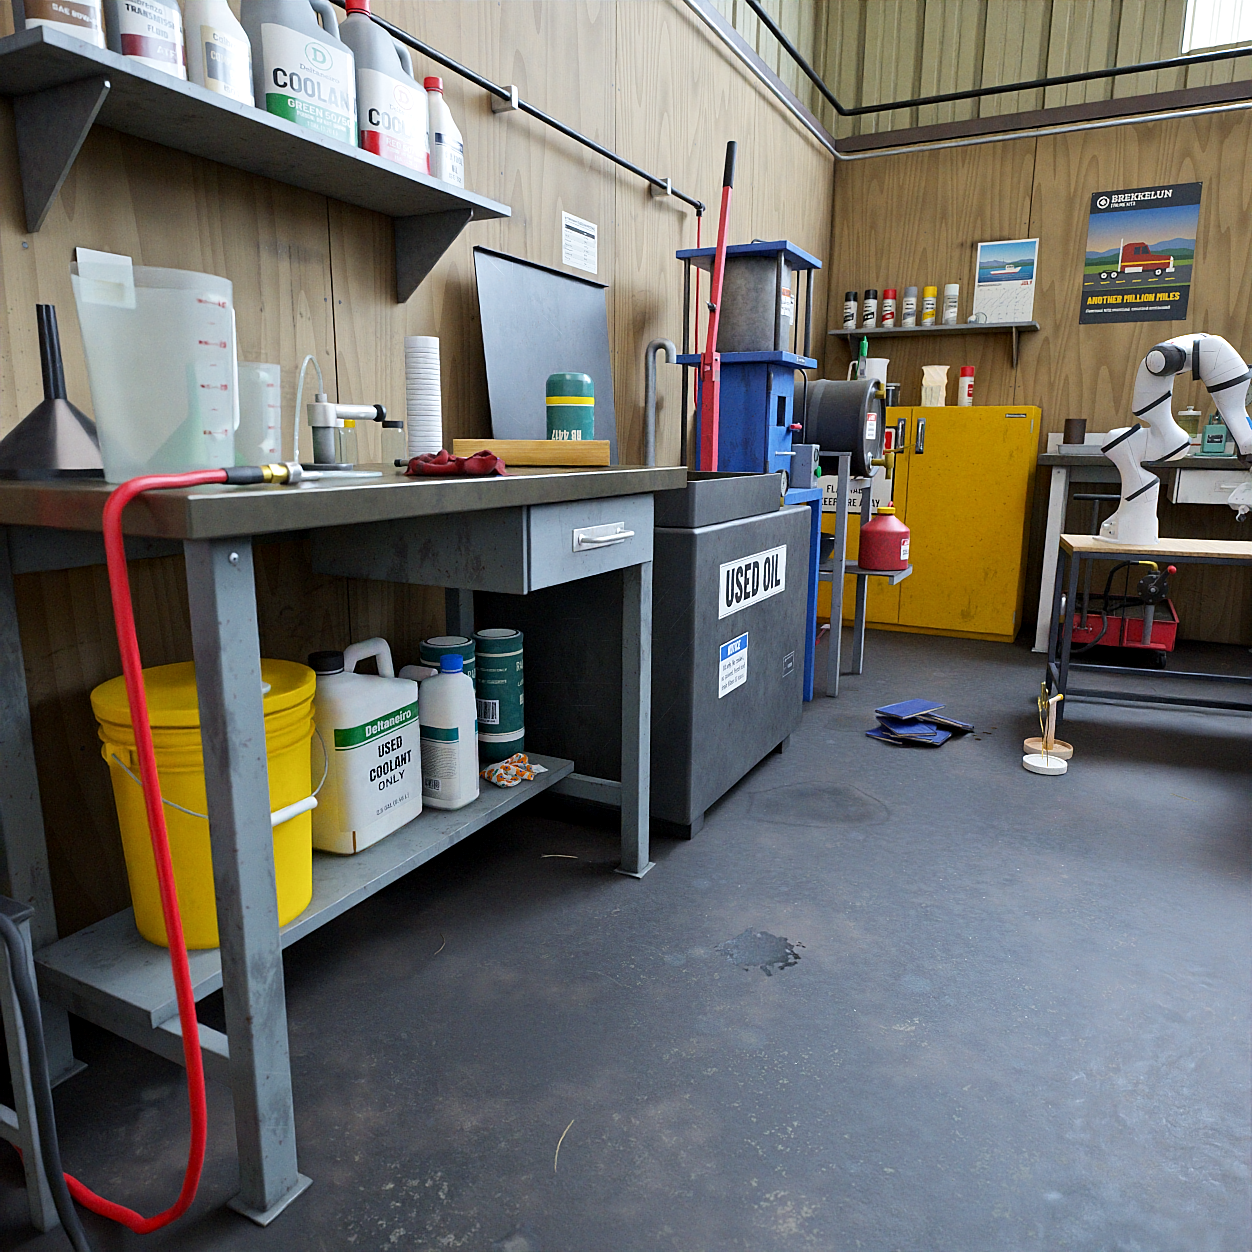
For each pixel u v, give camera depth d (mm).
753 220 3894
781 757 2794
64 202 1387
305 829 1426
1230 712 3302
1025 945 1764
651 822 2255
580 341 2585
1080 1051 1459
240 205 1660
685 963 1693
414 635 2203
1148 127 4182
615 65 2770
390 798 1693
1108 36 4364
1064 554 3388
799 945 1757
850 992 1609
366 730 1612
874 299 4697
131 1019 1208
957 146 4512
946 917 1865
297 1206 1153
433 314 2152
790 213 4301
